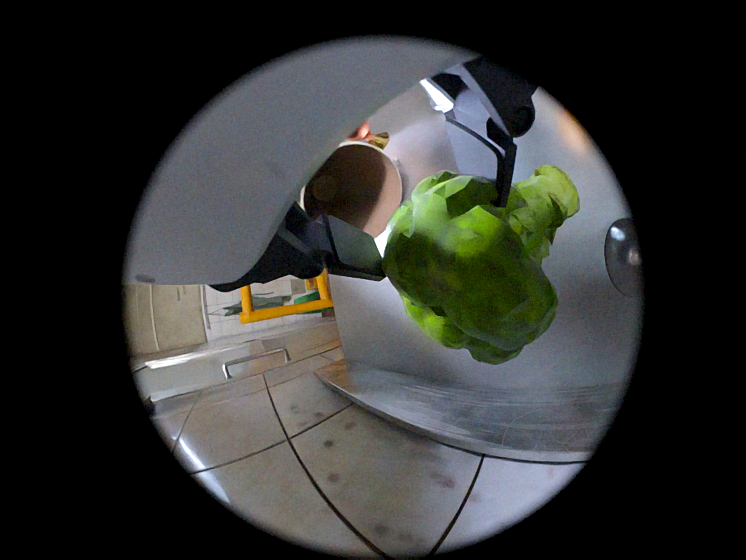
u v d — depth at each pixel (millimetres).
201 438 78
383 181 197
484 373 158
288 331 1152
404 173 194
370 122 215
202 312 1038
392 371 264
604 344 57
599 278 62
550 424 62
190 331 899
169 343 671
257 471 72
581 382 72
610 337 52
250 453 93
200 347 757
